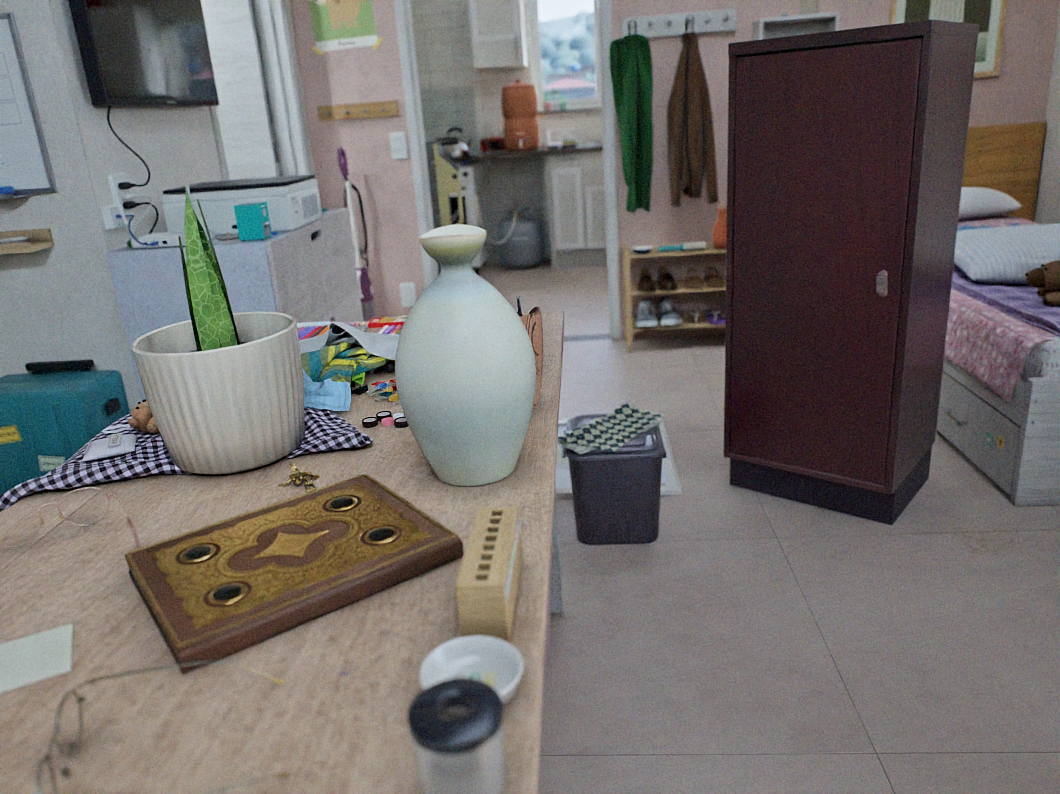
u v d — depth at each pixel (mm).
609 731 1609
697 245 3850
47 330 2369
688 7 3730
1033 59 3708
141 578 783
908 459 2289
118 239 2331
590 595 2059
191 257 1027
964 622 1852
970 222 3514
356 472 1040
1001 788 1415
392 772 558
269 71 3813
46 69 2124
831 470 2306
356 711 618
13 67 2120
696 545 2252
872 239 2049
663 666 1782
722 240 3840
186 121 2767
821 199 2101
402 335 939
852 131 2004
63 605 789
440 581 783
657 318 4148
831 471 2307
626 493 2219
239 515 897
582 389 3557
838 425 2253
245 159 3918
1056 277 2462
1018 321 2435
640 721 1629
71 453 2219
